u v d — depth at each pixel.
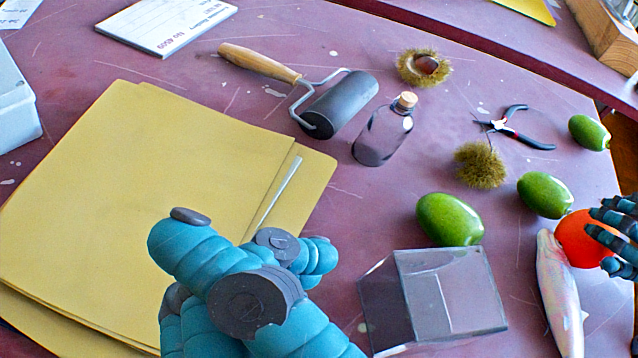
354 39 0.596
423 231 0.435
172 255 0.096
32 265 0.292
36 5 0.501
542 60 0.675
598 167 0.576
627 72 0.756
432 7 0.677
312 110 0.443
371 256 0.405
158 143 0.383
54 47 0.463
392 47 0.607
